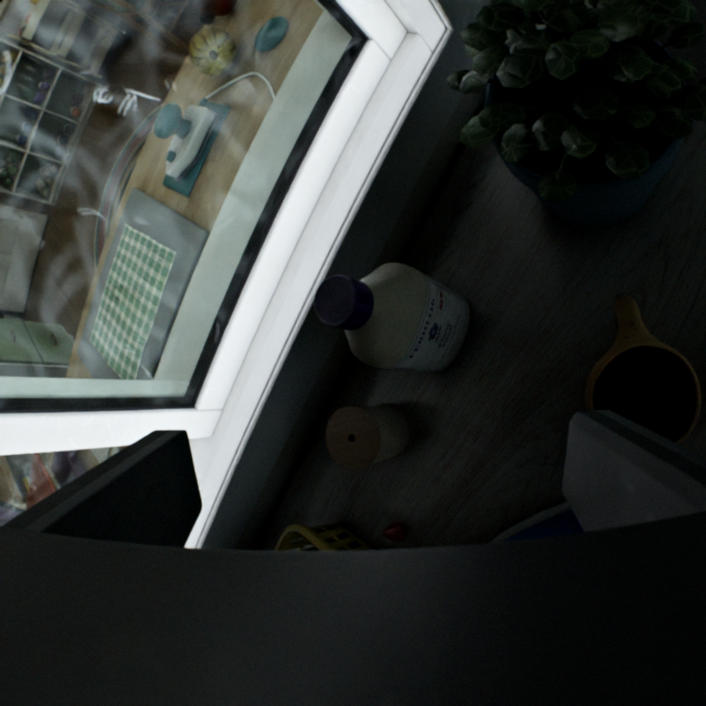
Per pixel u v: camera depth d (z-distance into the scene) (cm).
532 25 26.1
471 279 49.9
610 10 22.2
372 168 43.4
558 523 41.2
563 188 28.2
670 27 63.1
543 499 44.6
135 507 6.7
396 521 53.4
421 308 37.4
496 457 47.5
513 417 46.8
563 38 21.3
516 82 23.4
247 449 51.3
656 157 27.2
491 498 47.5
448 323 43.6
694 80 61.6
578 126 24.1
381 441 46.3
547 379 45.1
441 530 50.3
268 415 51.0
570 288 44.1
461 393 50.0
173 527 7.9
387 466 54.4
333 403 59.0
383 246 50.9
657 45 26.5
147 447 7.7
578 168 33.0
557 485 43.9
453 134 50.0
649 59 20.1
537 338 45.8
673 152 27.0
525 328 46.5
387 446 47.7
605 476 7.0
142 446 7.7
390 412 51.0
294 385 51.9
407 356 39.3
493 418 47.9
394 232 51.9
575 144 24.2
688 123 22.8
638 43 25.6
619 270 41.5
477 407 48.9
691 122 22.8
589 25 21.9
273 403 50.5
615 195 30.3
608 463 6.9
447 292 42.9
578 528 39.5
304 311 47.0
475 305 49.6
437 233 52.3
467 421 49.5
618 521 6.4
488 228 49.0
